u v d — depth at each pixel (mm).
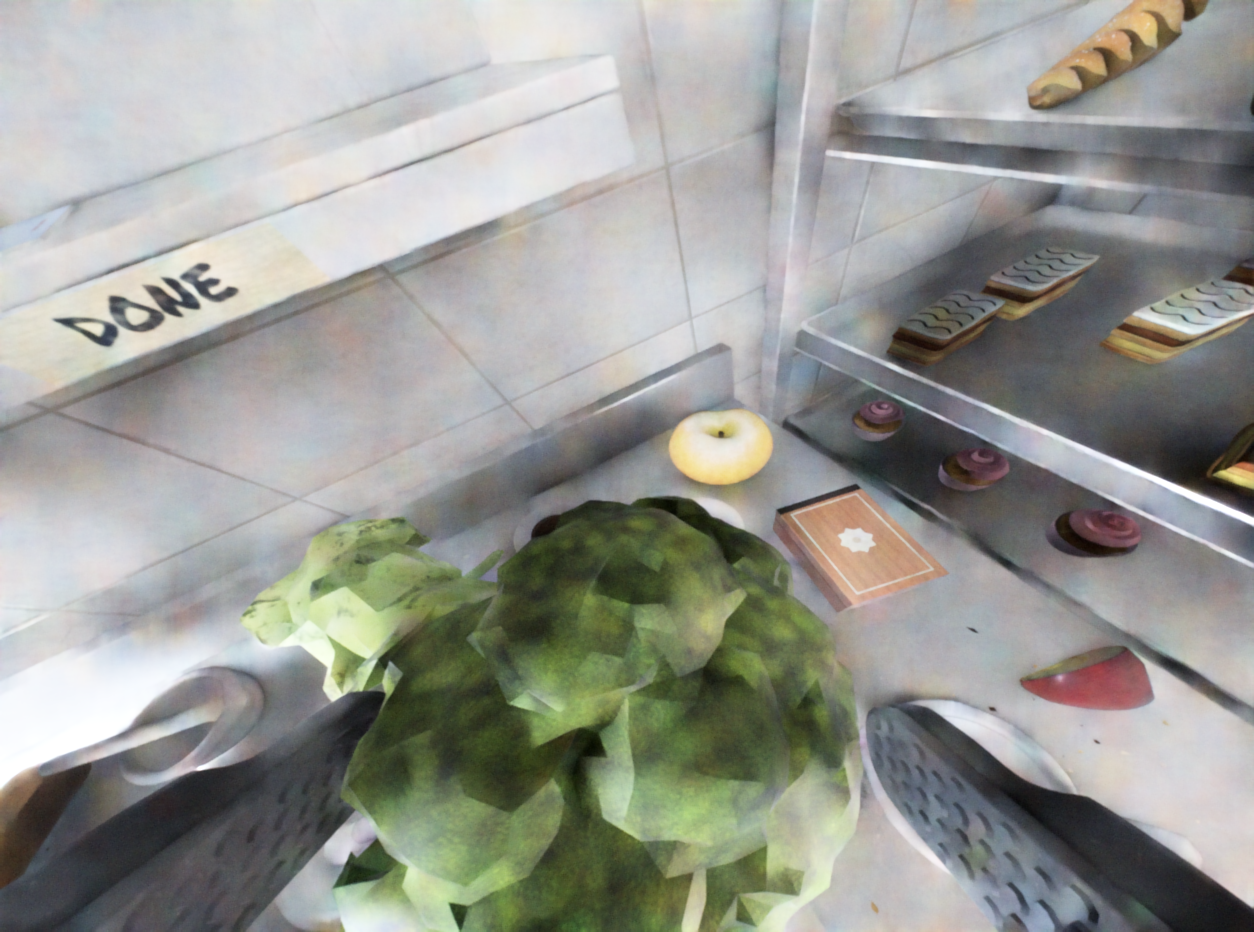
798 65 239
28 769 347
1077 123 197
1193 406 326
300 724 70
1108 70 240
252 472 307
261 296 133
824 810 73
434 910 55
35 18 130
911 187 397
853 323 469
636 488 454
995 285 411
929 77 290
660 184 281
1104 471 309
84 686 372
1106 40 230
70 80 141
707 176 292
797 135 269
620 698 66
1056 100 241
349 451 333
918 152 253
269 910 287
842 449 605
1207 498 265
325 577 119
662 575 73
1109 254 457
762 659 80
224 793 52
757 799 60
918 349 396
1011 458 544
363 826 260
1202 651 385
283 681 393
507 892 56
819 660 84
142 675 398
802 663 81
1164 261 433
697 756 60
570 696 61
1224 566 423
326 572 131
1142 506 288
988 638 304
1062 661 286
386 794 58
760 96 267
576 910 54
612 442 462
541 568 74
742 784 60
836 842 76
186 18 142
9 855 317
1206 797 236
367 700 78
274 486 325
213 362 240
